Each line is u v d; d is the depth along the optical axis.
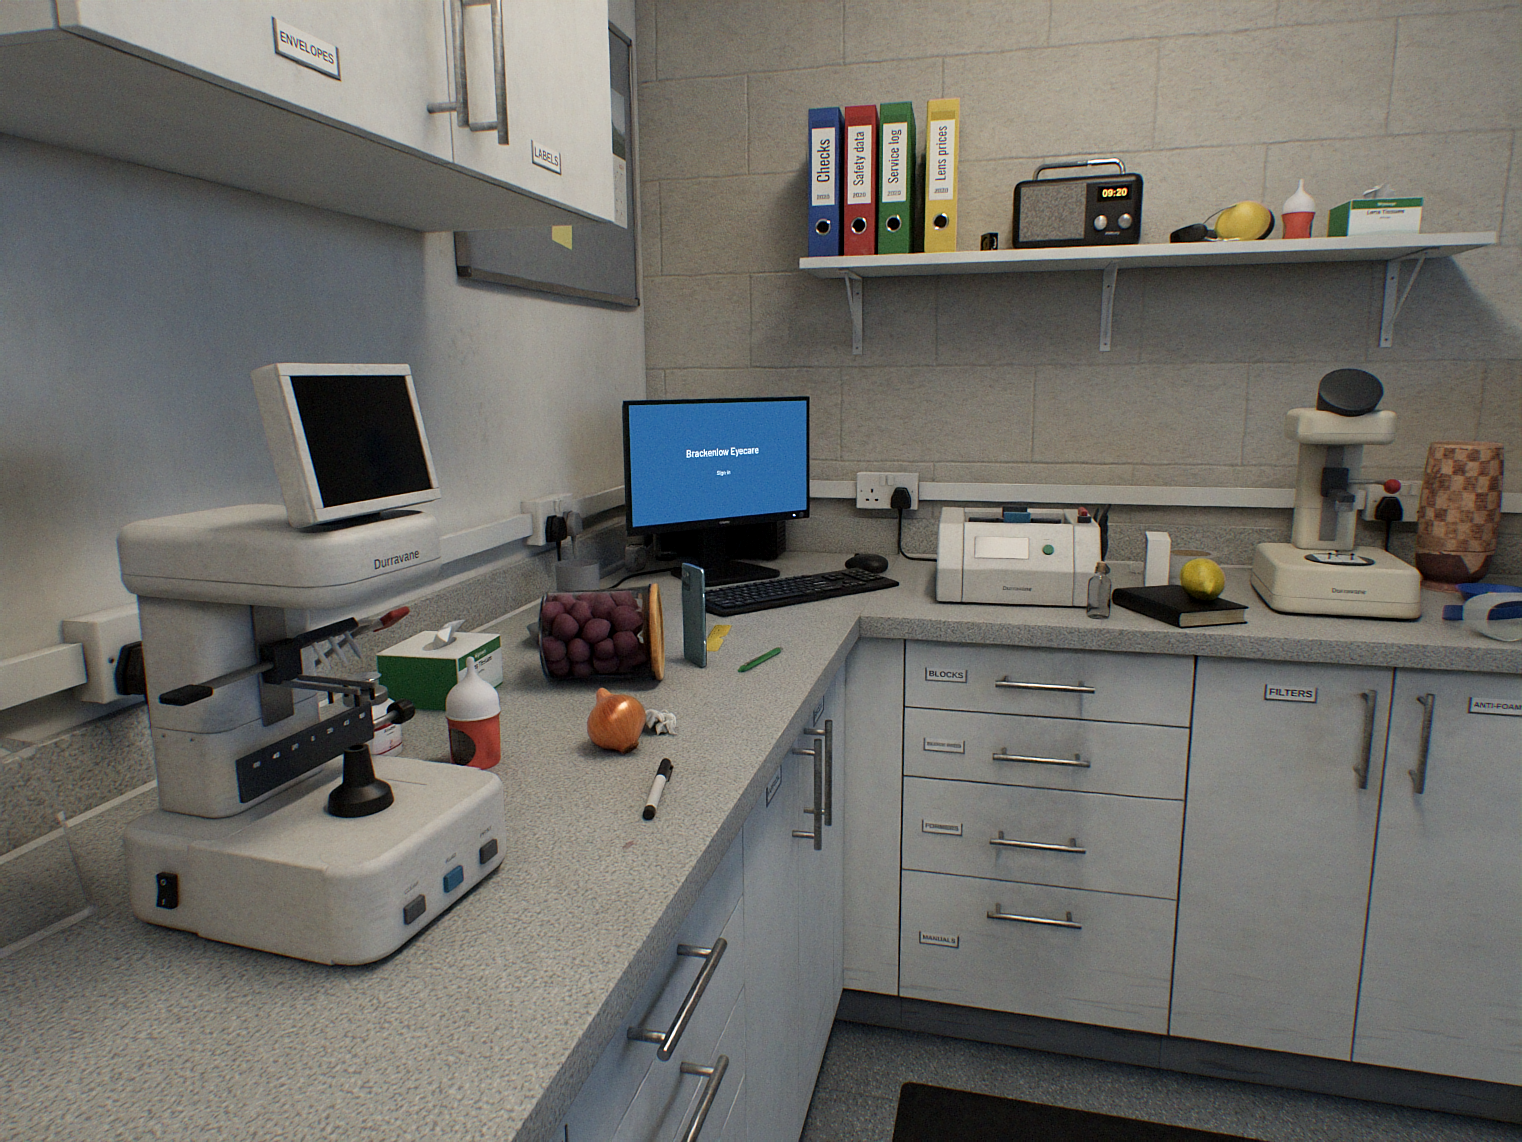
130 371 1.064
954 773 1.866
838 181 2.103
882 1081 1.913
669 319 2.483
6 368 0.934
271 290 1.259
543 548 2.014
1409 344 2.093
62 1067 0.643
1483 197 2.014
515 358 1.873
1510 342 2.048
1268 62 2.065
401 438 0.804
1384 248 1.882
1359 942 1.737
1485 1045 1.716
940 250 2.074
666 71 2.376
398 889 0.751
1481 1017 1.709
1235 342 2.175
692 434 2.091
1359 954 1.741
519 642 1.661
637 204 2.430
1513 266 2.023
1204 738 1.741
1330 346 2.131
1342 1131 1.777
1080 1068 1.944
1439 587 1.975
